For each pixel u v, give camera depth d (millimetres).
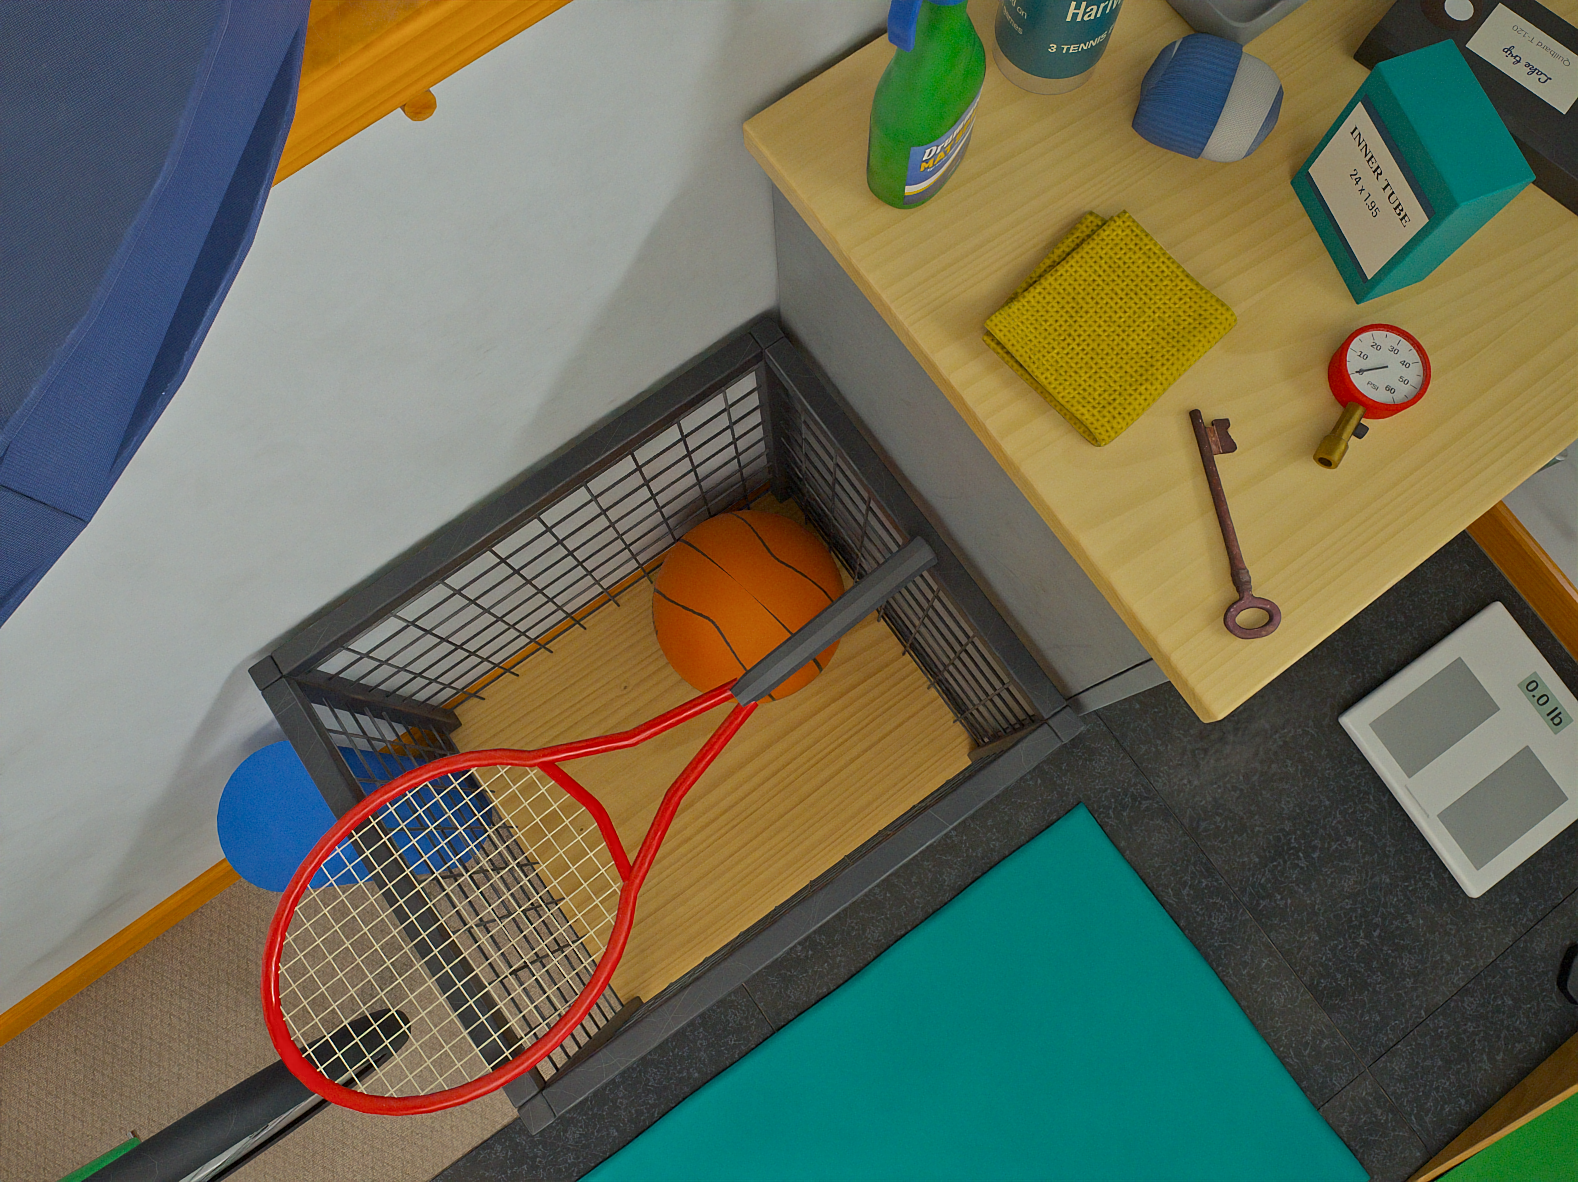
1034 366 663
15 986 1332
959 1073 1427
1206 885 1475
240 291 589
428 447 862
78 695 840
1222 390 678
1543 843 1452
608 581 1457
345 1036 1104
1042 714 938
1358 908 1465
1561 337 682
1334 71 725
